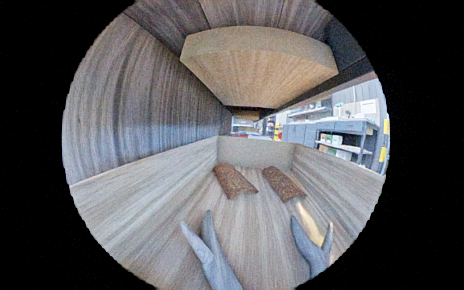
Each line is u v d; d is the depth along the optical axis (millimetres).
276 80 237
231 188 159
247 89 350
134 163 54
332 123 918
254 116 1278
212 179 211
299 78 188
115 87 106
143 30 95
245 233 81
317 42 90
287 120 3883
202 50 151
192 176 157
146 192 63
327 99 1385
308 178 167
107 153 109
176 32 152
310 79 171
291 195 127
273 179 192
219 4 79
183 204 122
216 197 150
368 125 319
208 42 145
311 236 52
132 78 142
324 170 121
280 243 59
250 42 130
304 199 125
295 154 250
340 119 746
